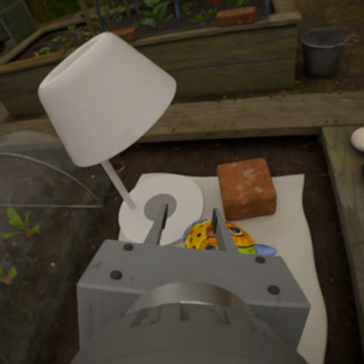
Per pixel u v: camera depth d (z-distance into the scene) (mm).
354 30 2142
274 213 529
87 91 314
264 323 90
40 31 2635
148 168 712
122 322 87
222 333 74
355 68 1763
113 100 322
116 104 324
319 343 368
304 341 376
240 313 88
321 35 1748
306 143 645
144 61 356
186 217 554
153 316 92
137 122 334
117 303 129
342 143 528
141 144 779
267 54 1615
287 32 1493
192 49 1680
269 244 495
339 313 393
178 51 1706
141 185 648
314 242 479
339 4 2596
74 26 2456
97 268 141
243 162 558
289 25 1462
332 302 406
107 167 505
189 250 168
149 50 1734
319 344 367
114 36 340
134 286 129
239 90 1838
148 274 140
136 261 151
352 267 378
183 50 1695
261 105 667
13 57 2294
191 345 68
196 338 71
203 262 156
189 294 114
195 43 1647
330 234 480
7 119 2449
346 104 601
